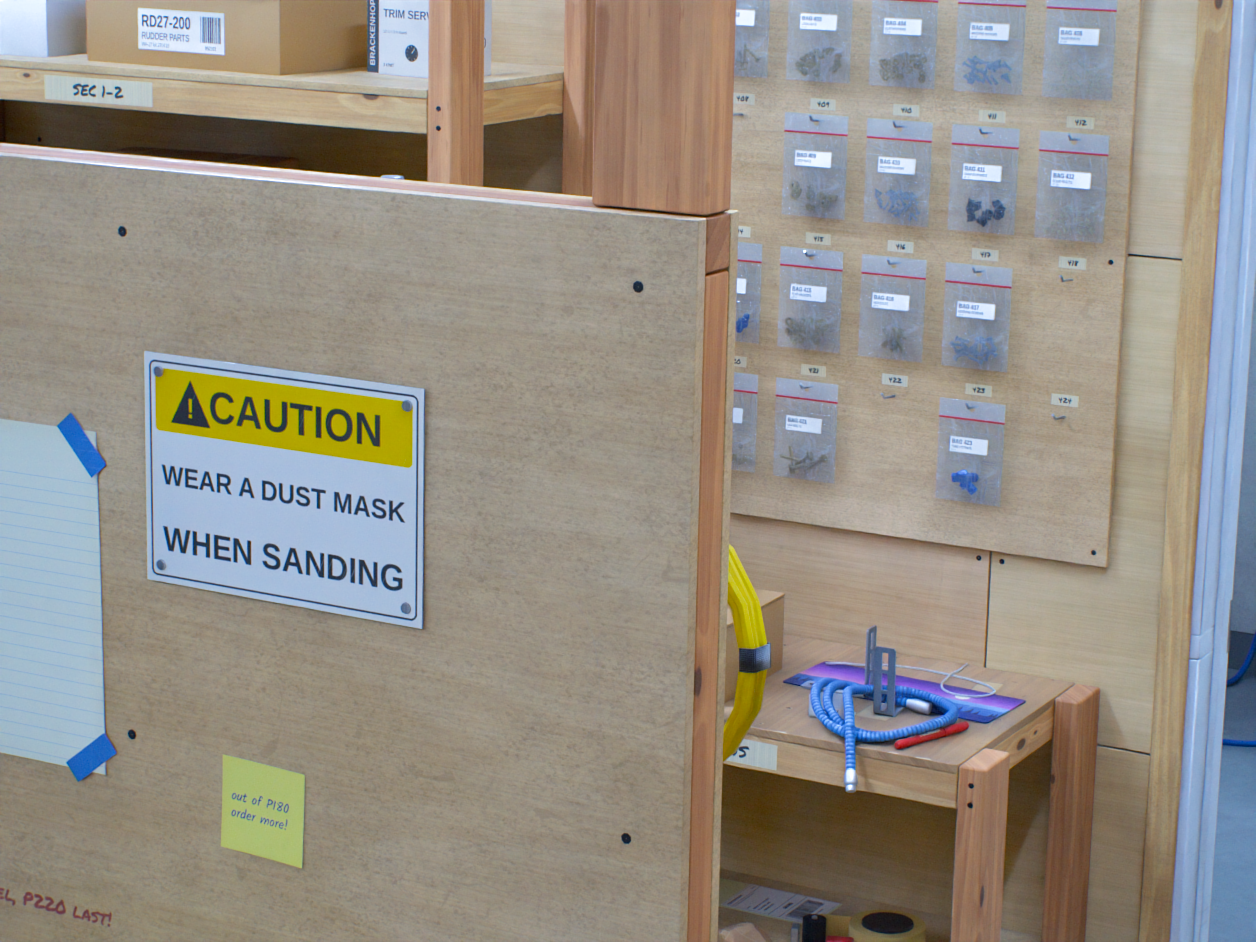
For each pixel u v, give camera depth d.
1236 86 3.862
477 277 2.012
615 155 1.955
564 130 4.273
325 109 4.031
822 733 3.883
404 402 2.057
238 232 2.106
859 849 4.366
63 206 2.181
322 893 2.184
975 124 4.040
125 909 2.285
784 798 4.414
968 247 4.080
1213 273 3.916
